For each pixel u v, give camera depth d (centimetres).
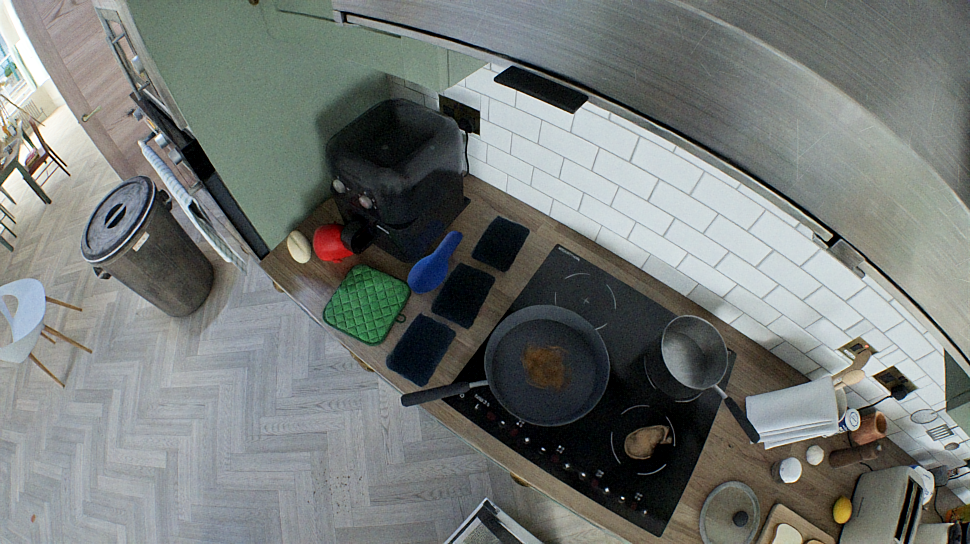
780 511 65.4
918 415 56.8
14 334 115.3
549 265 99.7
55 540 91.0
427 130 80.4
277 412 159.4
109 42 42.8
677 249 87.3
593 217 98.0
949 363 29.6
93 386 149.4
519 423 78.8
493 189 113.4
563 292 95.7
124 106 153.7
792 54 12.7
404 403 73.2
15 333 116.3
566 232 106.3
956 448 48.4
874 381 67.6
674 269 92.8
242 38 58.1
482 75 84.0
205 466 140.7
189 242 168.4
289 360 173.2
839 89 11.9
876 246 15.1
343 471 148.7
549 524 141.7
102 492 119.4
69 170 250.3
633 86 19.4
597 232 101.3
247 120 71.0
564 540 138.0
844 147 13.5
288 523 133.5
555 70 21.7
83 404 142.2
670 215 81.7
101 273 124.3
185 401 155.7
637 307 94.4
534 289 95.8
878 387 67.5
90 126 137.4
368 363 84.6
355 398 166.4
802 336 77.5
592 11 17.3
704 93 17.0
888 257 14.8
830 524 62.8
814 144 14.6
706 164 66.5
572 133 82.2
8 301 165.5
